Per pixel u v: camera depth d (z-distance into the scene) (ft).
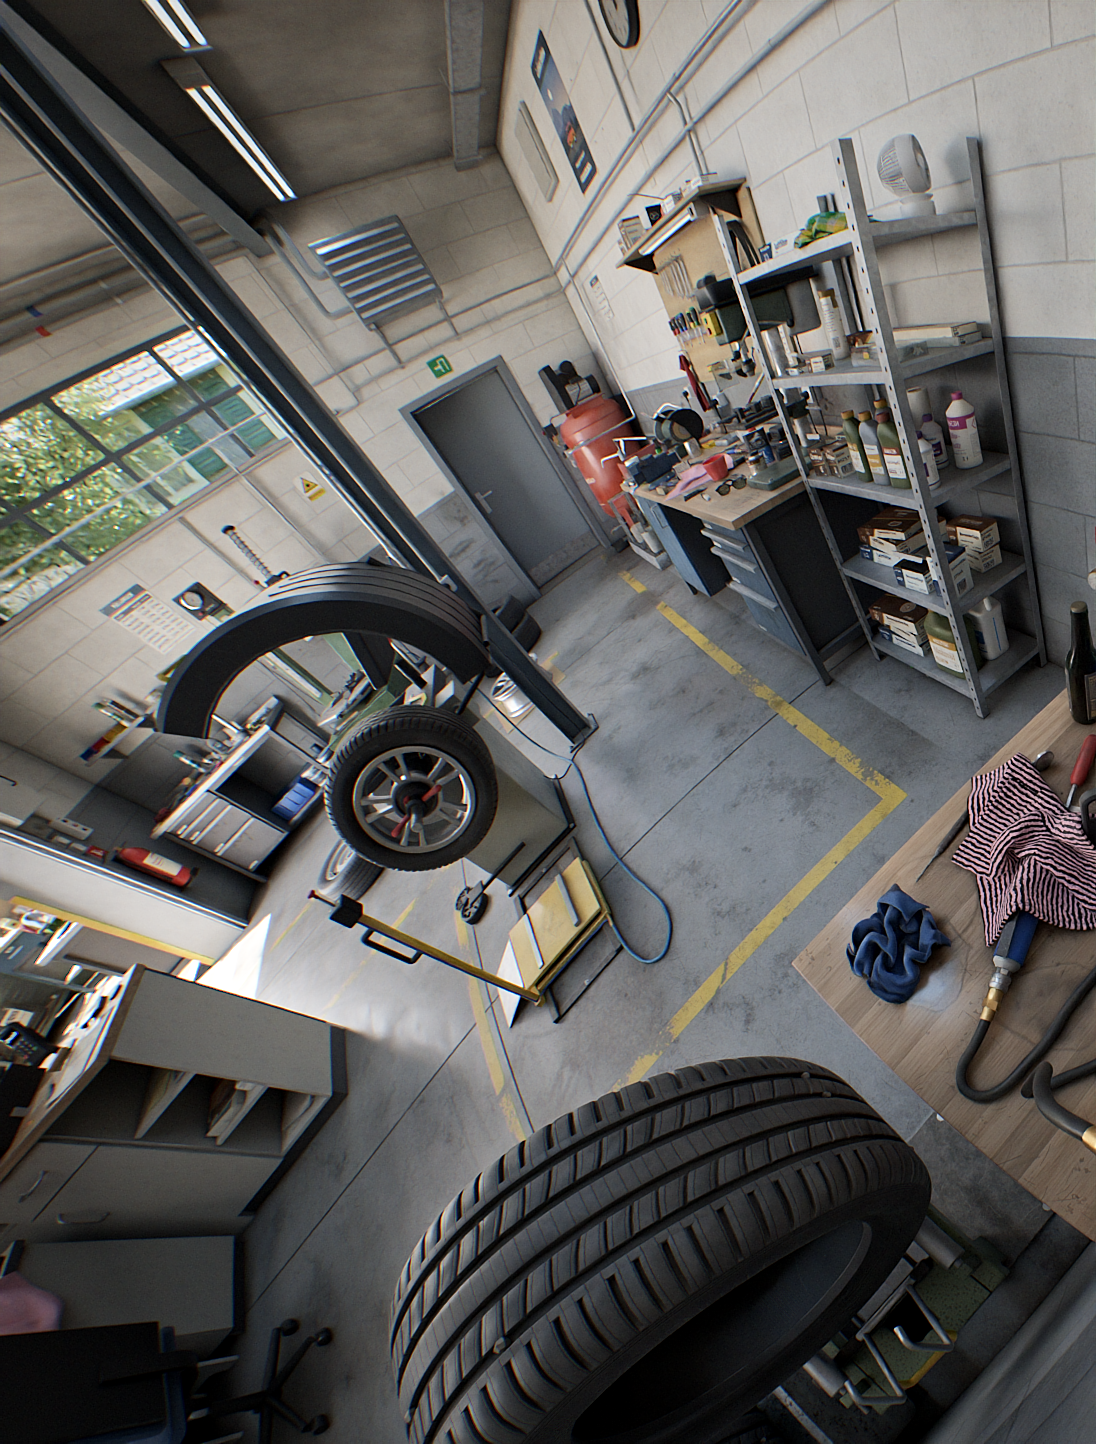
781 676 7.787
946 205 3.098
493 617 5.325
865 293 2.885
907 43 1.955
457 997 4.661
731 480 5.757
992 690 6.798
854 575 6.302
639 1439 0.896
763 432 5.767
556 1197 0.809
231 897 5.036
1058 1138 1.851
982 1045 2.068
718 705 7.533
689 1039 4.605
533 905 5.212
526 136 3.742
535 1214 0.757
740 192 3.614
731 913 5.456
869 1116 1.799
